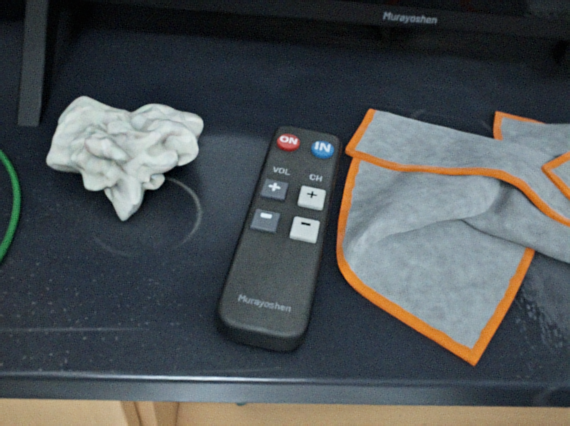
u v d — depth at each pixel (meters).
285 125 0.369
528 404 0.289
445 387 0.270
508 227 0.325
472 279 0.312
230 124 0.389
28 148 0.351
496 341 0.289
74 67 0.416
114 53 0.434
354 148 0.377
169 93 0.406
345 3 0.386
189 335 0.273
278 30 0.485
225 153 0.367
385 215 0.311
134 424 0.335
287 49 0.465
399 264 0.314
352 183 0.356
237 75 0.431
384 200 0.331
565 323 0.301
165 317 0.278
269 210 0.313
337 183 0.359
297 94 0.422
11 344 0.260
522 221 0.324
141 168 0.305
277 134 0.360
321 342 0.278
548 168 0.354
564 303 0.310
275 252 0.293
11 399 0.283
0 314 0.270
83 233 0.309
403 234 0.331
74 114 0.320
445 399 0.281
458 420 0.518
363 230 0.308
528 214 0.328
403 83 0.448
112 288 0.286
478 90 0.453
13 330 0.265
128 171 0.306
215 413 0.498
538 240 0.321
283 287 0.278
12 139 0.355
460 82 0.458
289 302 0.272
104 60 0.426
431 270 0.314
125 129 0.302
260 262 0.287
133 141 0.303
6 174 0.334
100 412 0.299
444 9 0.390
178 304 0.284
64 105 0.384
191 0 0.381
